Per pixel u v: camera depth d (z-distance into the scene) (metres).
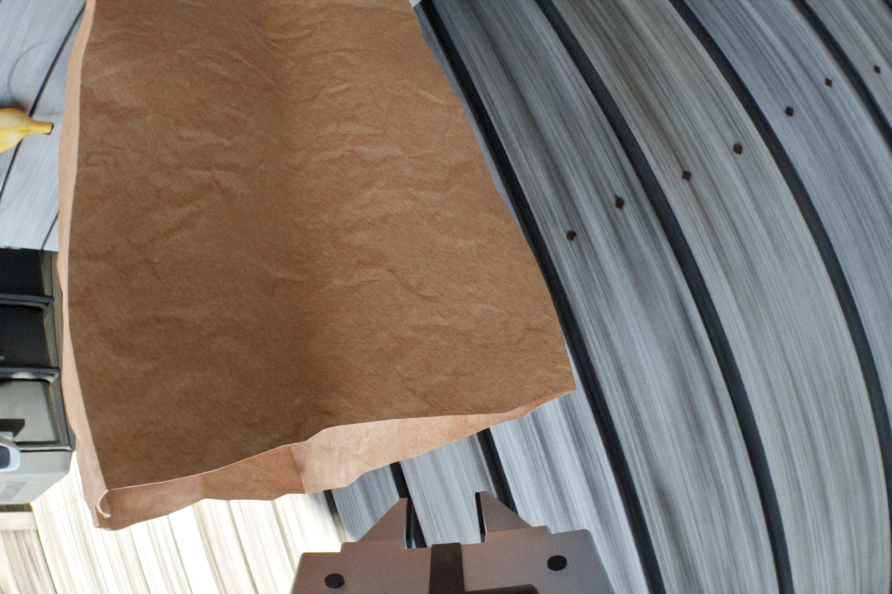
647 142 0.427
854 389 0.315
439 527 0.524
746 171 0.376
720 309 0.387
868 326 0.311
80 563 1.253
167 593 0.883
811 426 0.334
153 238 0.134
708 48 0.406
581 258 0.458
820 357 0.335
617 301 0.437
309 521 0.634
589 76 0.476
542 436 0.468
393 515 0.213
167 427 0.116
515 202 0.508
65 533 1.340
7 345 0.815
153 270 0.132
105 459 0.100
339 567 0.162
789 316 0.353
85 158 0.125
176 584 0.853
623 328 0.433
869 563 0.278
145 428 0.111
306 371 0.166
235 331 0.143
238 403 0.134
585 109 0.459
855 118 0.314
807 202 0.358
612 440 0.447
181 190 0.146
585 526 0.437
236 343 0.143
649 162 0.426
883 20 0.279
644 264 0.425
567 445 0.454
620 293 0.436
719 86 0.388
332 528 0.611
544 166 0.481
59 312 1.286
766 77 0.362
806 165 0.345
